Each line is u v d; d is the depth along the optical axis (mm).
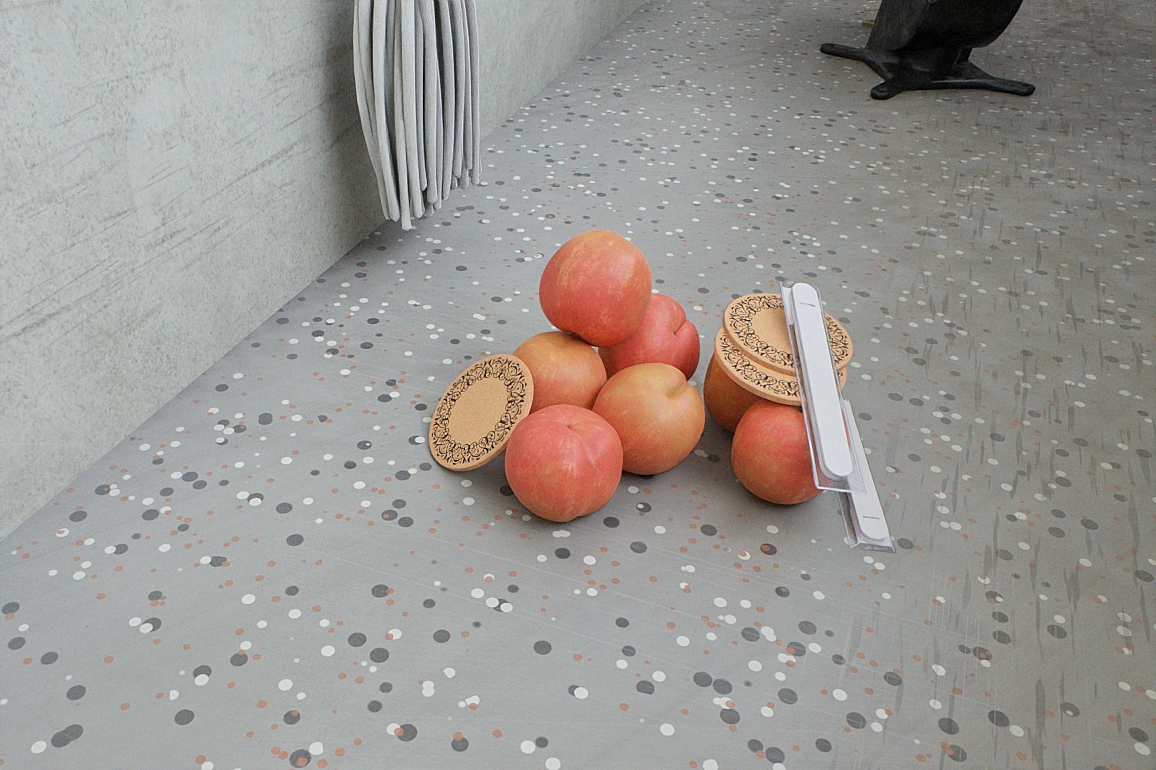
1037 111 1146
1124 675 495
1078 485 614
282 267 732
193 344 656
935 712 474
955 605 530
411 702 468
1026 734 465
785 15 1444
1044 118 1128
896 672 492
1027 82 1225
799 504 591
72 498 573
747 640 505
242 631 499
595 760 447
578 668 487
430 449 620
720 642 504
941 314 777
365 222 838
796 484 548
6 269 483
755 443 548
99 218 532
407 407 654
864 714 471
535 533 563
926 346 738
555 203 916
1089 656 504
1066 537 575
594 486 529
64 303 528
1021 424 663
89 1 479
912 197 952
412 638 499
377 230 859
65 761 437
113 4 494
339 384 672
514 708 467
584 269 544
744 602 526
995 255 860
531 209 904
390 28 641
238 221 657
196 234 618
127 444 614
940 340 746
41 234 497
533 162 991
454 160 737
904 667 495
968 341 746
